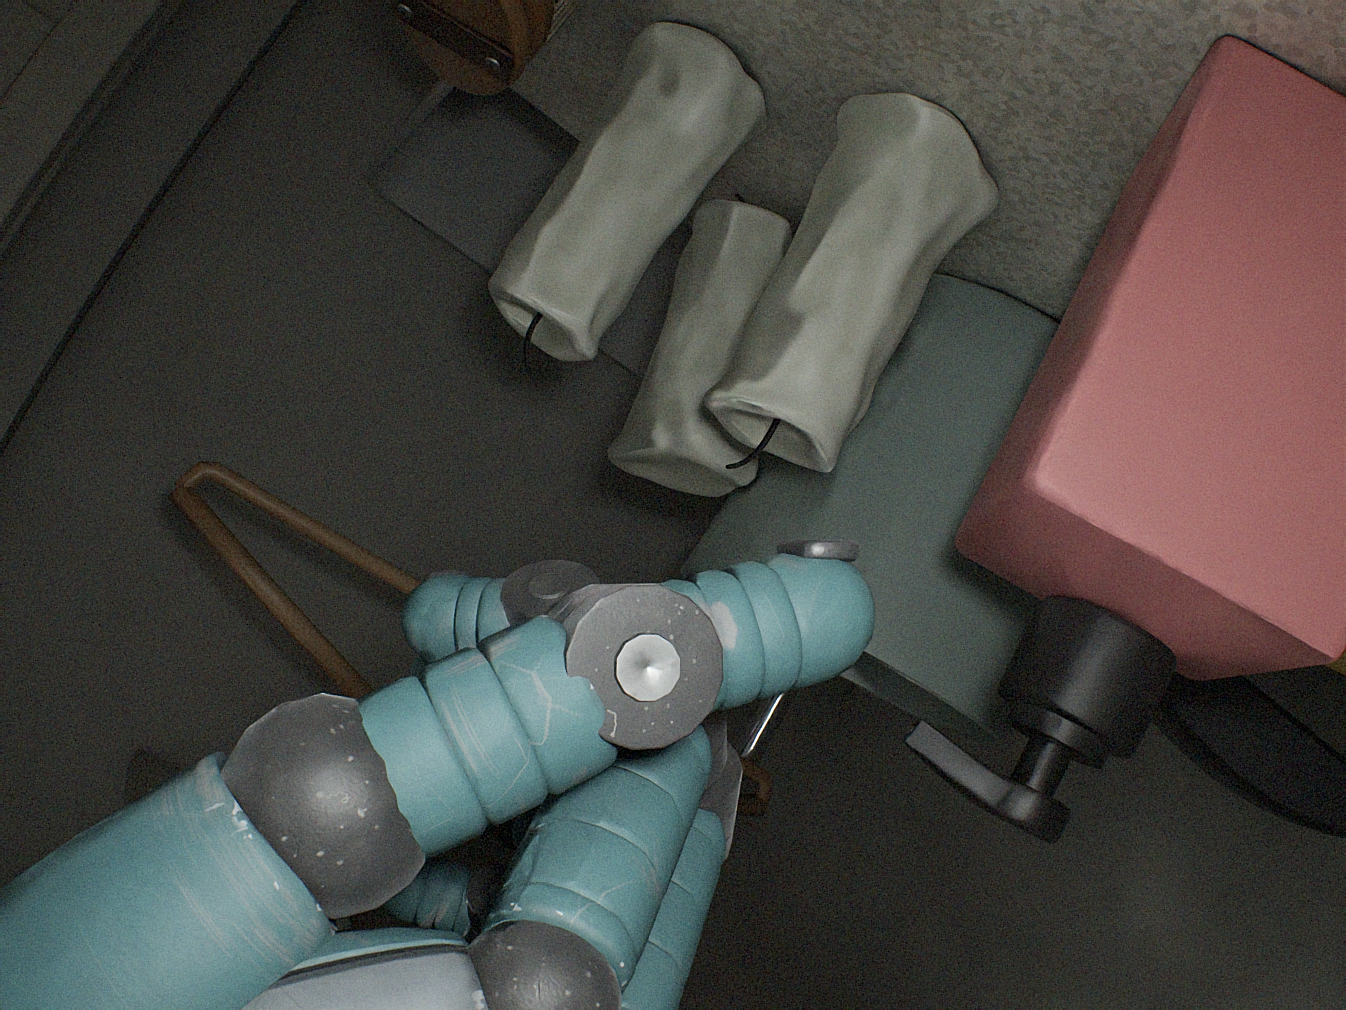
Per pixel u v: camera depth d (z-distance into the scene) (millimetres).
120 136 789
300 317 922
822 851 821
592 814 112
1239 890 540
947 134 315
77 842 90
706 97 340
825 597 115
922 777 782
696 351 409
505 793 101
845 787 841
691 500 1123
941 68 298
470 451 1009
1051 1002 594
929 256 325
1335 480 199
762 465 422
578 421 1056
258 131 885
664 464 424
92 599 860
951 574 374
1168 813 603
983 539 249
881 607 369
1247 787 421
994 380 390
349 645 972
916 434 387
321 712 98
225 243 884
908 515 378
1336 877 499
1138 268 210
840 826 821
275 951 88
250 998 86
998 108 302
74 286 786
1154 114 266
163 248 860
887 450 388
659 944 123
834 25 305
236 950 85
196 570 901
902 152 317
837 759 867
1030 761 225
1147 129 273
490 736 100
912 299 324
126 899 84
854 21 299
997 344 395
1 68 660
